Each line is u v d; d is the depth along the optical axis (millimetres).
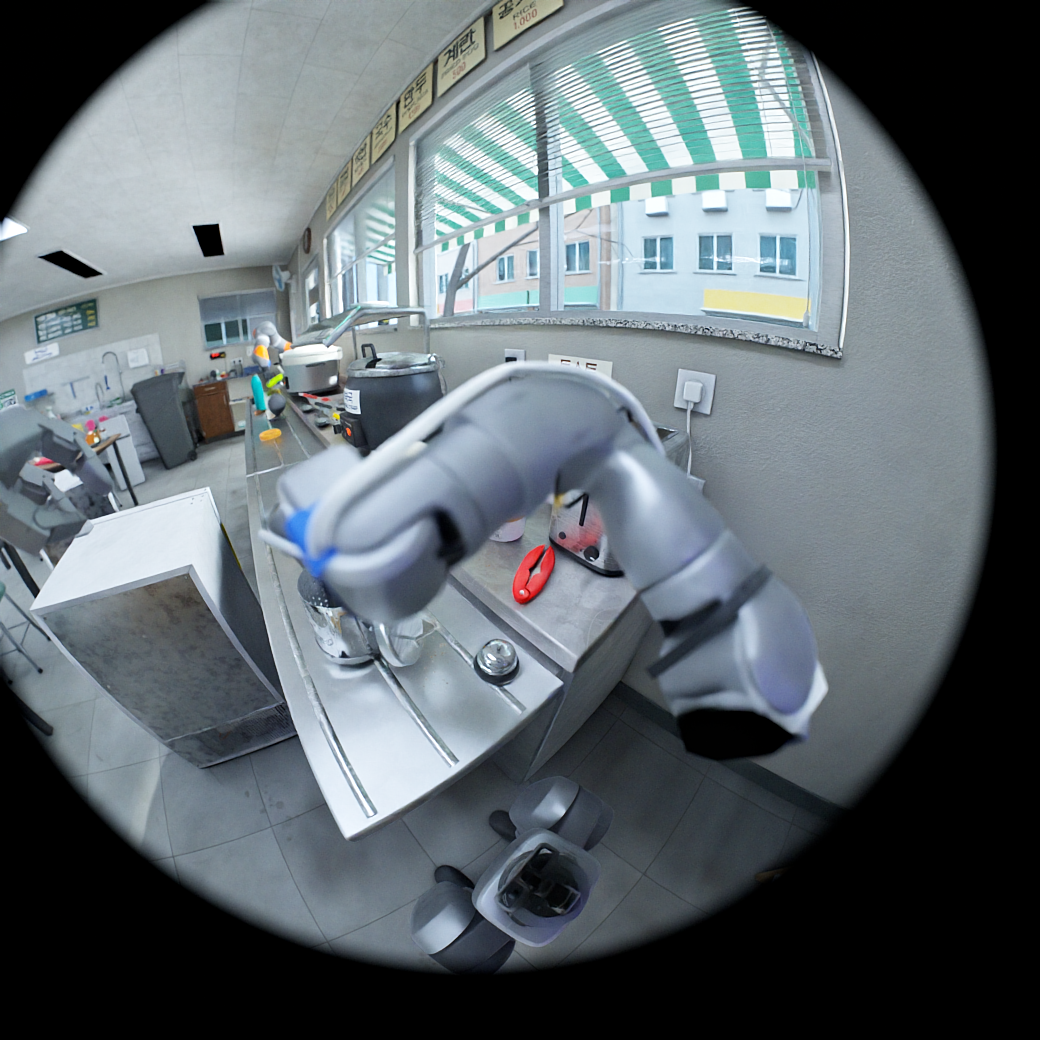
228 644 581
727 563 124
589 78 481
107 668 362
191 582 504
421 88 904
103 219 1163
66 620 298
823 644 395
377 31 605
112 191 943
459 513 126
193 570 504
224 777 551
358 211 1726
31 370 1868
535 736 440
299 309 3773
